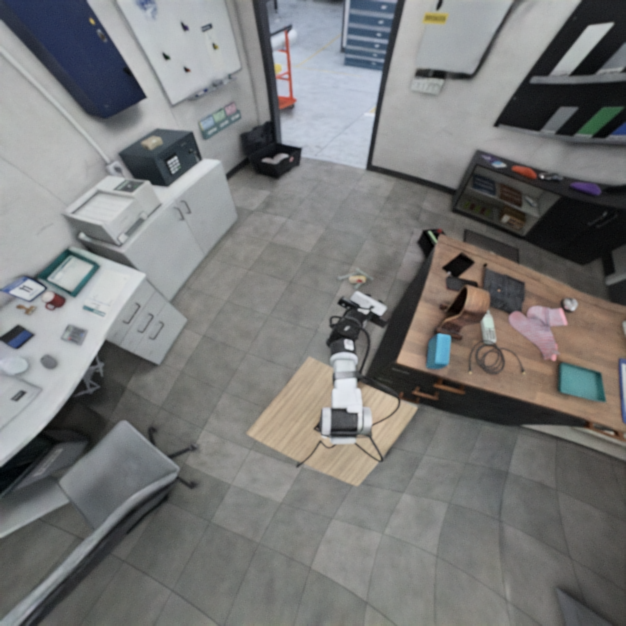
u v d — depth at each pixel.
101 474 1.125
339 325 0.718
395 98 1.908
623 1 1.346
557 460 1.560
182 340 1.967
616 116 1.599
